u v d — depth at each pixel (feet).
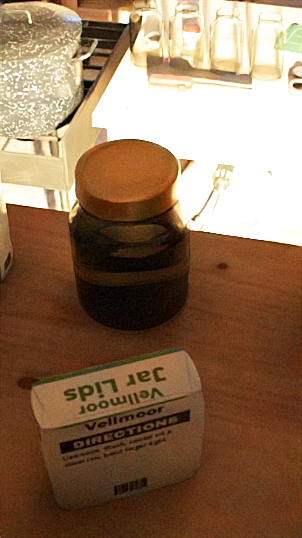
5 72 6.045
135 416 1.050
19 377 1.387
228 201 7.137
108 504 1.199
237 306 1.512
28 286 1.557
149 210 1.274
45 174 6.555
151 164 1.329
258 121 6.027
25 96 6.228
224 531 1.162
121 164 1.324
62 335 1.461
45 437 1.028
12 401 1.348
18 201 9.759
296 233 8.285
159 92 6.356
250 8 7.574
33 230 1.682
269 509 1.189
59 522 1.175
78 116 6.527
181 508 1.193
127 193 1.269
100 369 1.089
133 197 1.254
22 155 6.461
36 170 6.545
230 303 1.518
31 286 1.556
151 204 1.267
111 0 12.688
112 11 12.404
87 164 1.329
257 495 1.208
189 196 7.301
